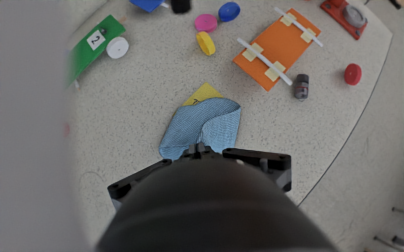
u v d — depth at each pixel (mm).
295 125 257
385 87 953
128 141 269
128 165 263
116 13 316
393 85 949
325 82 265
